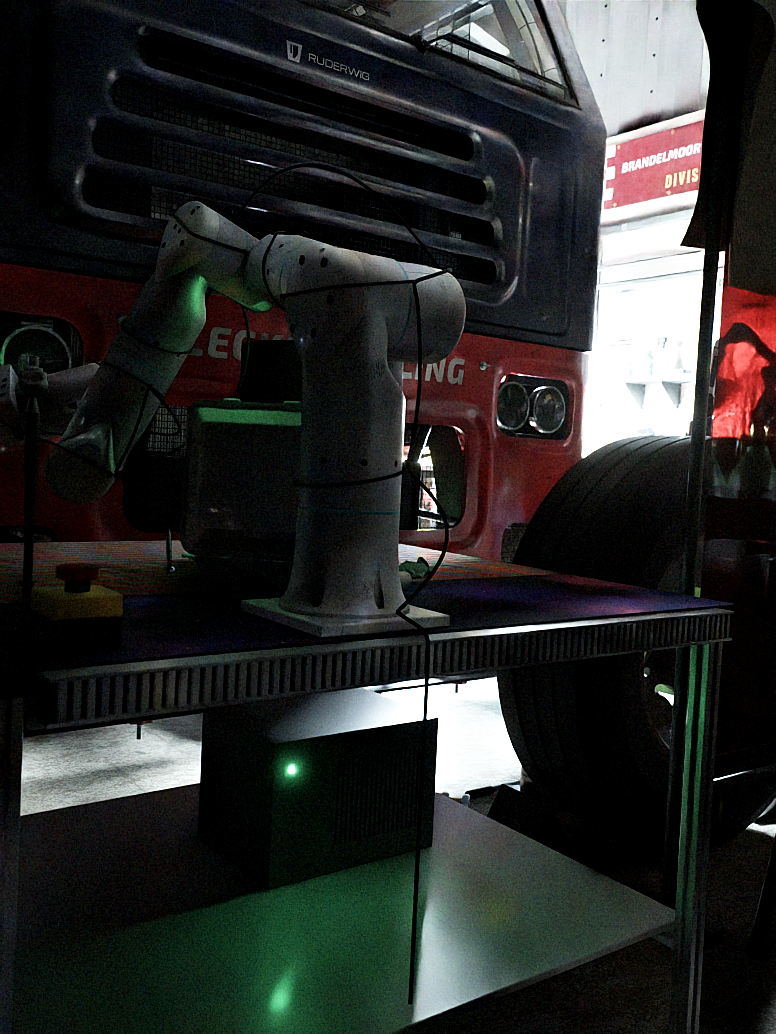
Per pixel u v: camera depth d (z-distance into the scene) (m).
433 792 1.748
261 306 1.491
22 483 2.071
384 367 1.115
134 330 1.433
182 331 1.442
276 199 2.406
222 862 1.648
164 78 2.217
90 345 2.136
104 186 2.286
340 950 1.381
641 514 2.114
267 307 1.493
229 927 1.431
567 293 3.123
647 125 6.759
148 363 1.437
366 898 1.543
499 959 1.379
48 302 2.078
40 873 1.579
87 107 2.123
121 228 2.192
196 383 2.280
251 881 1.582
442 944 1.412
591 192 3.152
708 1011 1.693
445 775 2.836
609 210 6.865
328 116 2.656
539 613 1.296
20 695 0.851
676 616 1.351
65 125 2.101
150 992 1.257
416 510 2.743
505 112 2.870
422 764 1.058
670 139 6.438
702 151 1.954
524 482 2.960
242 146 2.339
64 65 2.091
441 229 2.757
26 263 2.195
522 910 1.530
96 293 2.126
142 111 2.327
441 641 1.096
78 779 2.660
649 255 6.583
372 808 1.667
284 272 1.306
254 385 1.785
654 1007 1.695
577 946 1.428
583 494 2.231
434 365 2.694
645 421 6.596
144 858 1.650
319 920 1.464
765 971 1.838
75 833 1.741
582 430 3.150
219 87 2.461
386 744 1.675
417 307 1.129
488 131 2.819
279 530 1.341
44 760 2.802
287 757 1.556
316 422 1.117
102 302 2.135
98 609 0.934
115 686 0.871
